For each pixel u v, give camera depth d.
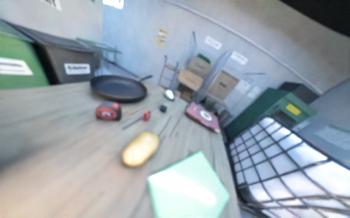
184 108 0.590
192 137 0.382
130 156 0.168
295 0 1.075
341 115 1.149
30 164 0.117
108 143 0.208
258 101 1.842
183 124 0.432
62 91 0.253
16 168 0.109
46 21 0.739
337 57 1.191
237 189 1.028
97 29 1.157
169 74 2.379
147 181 0.184
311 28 1.145
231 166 1.306
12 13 0.620
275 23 1.267
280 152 0.798
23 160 0.117
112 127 0.248
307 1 1.048
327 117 1.270
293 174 0.612
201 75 1.788
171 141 0.310
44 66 0.759
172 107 0.523
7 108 0.154
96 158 0.172
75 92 0.277
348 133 1.033
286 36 1.294
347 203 0.447
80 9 0.886
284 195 0.623
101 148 0.192
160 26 1.867
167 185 0.187
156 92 0.593
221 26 1.552
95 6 0.982
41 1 0.676
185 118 0.488
